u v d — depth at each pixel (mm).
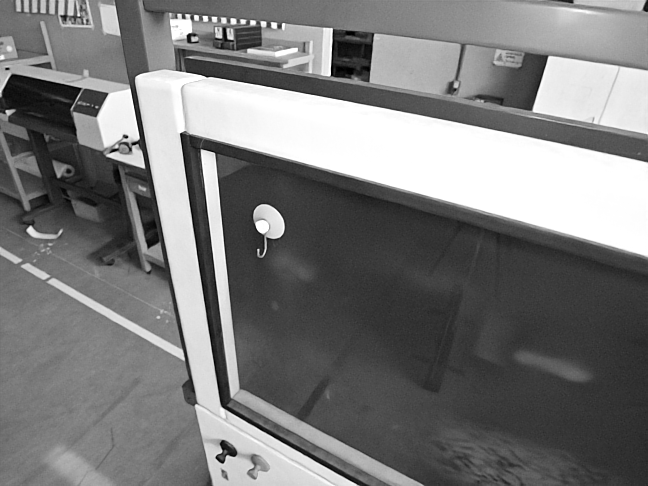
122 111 2503
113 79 3118
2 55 3098
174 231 568
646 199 278
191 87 434
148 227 3247
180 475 1761
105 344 2358
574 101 2755
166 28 551
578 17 309
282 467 746
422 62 3553
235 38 2115
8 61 3057
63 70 3370
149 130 496
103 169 3752
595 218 300
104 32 2929
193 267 587
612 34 303
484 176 327
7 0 3310
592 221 302
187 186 506
